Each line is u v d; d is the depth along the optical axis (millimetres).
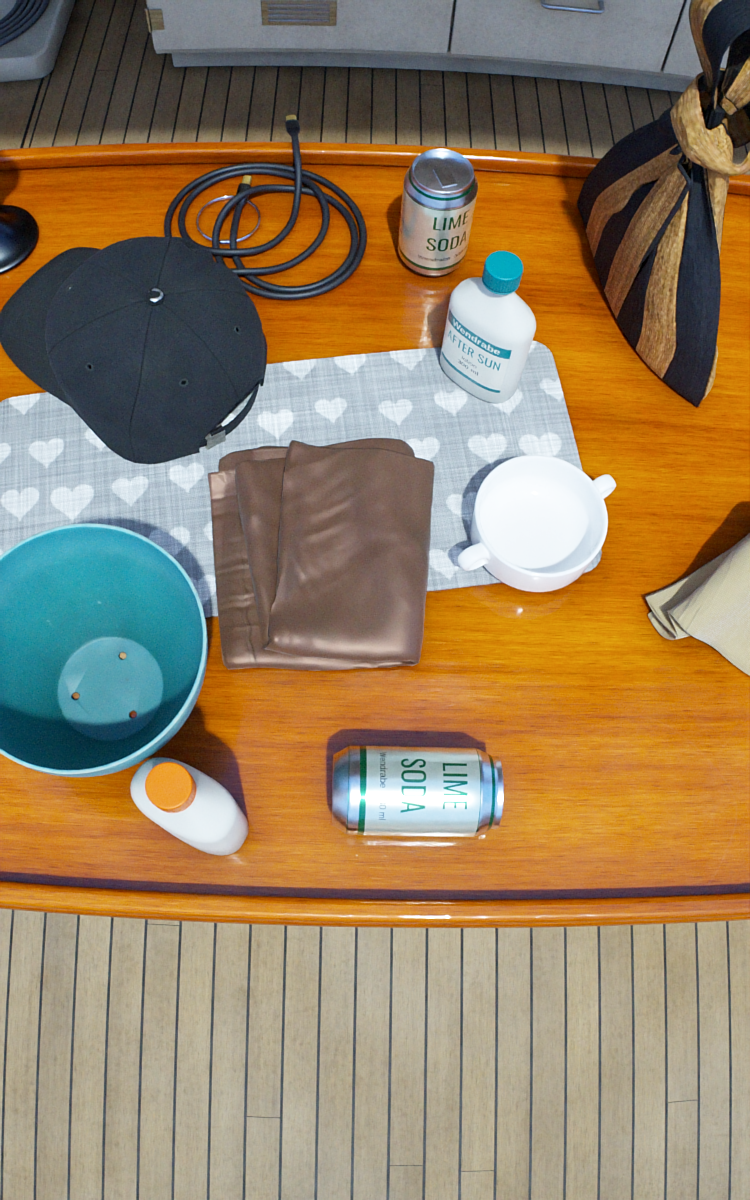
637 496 852
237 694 782
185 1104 1327
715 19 597
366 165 974
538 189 970
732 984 1404
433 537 830
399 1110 1335
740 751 777
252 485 815
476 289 770
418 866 741
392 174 971
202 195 955
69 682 776
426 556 807
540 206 962
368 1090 1344
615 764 772
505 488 832
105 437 830
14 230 917
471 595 816
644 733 781
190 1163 1297
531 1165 1309
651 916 712
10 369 879
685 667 800
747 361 907
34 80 1997
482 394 864
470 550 778
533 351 896
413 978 1402
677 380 872
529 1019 1384
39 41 1999
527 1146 1319
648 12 1751
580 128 1979
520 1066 1360
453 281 925
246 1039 1364
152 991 1382
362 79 2009
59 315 770
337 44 1874
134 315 751
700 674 799
